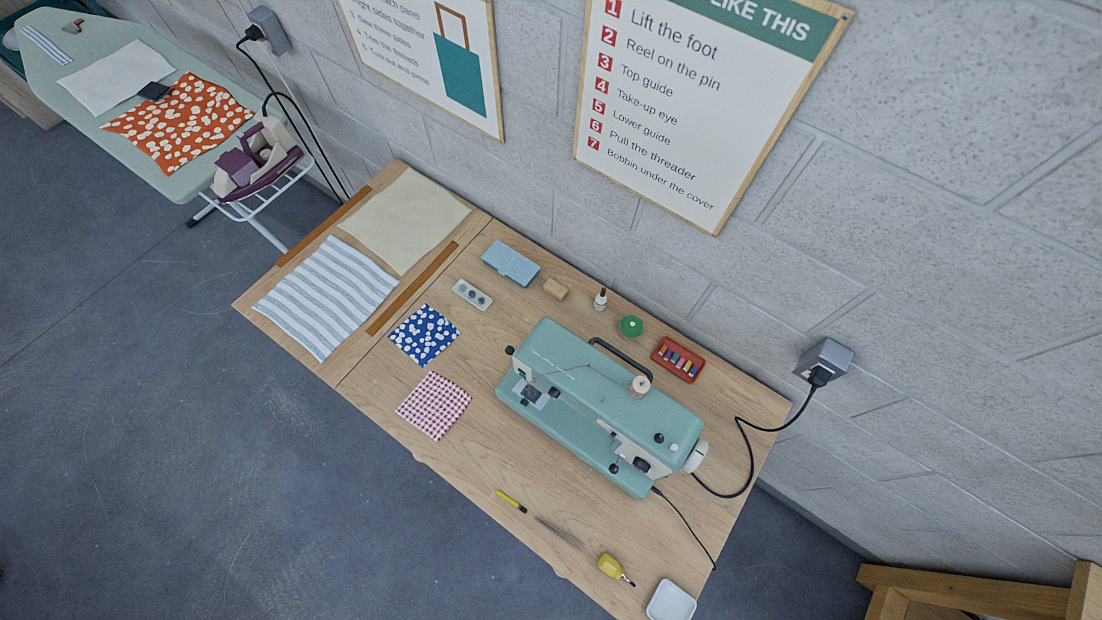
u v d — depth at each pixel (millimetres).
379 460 1780
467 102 1003
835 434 1142
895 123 543
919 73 494
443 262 1280
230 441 1801
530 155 1025
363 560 1637
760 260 845
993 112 481
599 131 831
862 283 750
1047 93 445
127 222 2221
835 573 1641
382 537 1668
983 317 664
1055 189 498
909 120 532
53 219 2222
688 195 818
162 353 1948
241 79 1786
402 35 962
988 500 976
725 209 791
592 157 895
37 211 2240
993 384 742
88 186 2307
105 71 1402
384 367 1150
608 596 952
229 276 2106
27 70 1403
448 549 1655
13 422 1820
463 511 1708
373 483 1745
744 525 1702
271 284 1243
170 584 1598
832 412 1077
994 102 474
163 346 1961
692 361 1166
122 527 1670
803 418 1176
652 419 823
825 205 680
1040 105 455
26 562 1619
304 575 1615
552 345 879
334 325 1192
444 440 1078
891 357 832
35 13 1515
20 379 1892
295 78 1469
